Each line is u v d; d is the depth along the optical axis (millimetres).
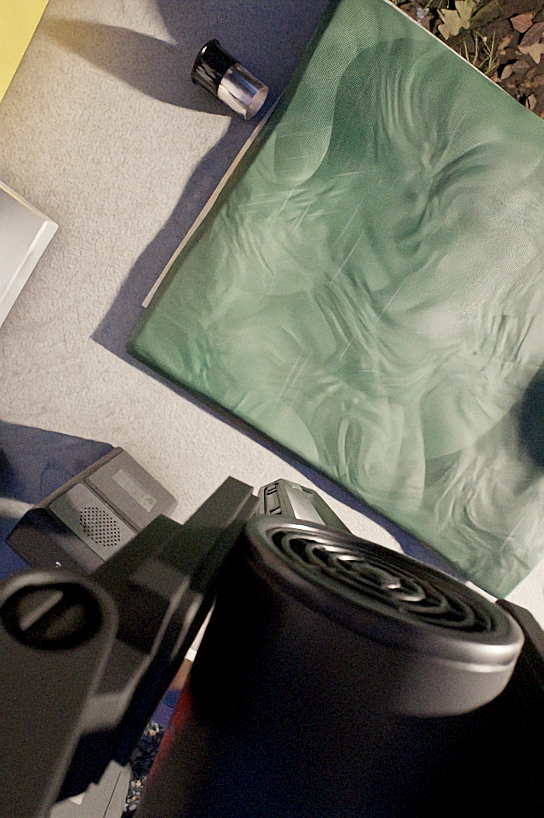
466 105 222
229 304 279
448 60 219
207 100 259
